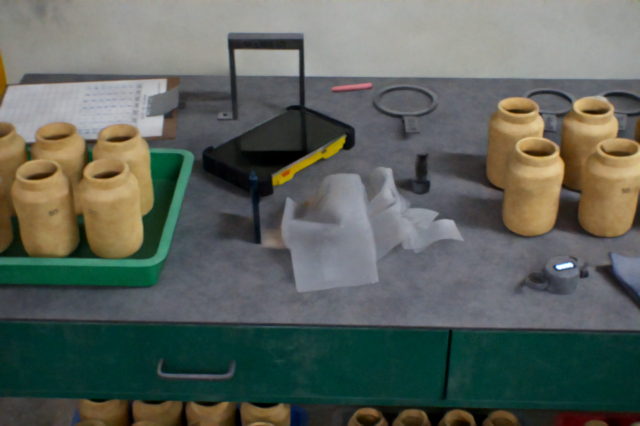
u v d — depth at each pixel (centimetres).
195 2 183.9
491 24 184.0
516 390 140.3
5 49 190.8
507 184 143.8
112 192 135.8
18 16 186.9
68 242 140.9
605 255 142.6
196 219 150.9
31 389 144.0
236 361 139.4
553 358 136.7
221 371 140.6
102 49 189.9
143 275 136.0
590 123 149.5
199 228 148.9
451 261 141.8
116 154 143.6
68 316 132.9
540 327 130.1
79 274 136.4
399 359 138.0
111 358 140.1
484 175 160.1
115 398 144.7
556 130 171.5
